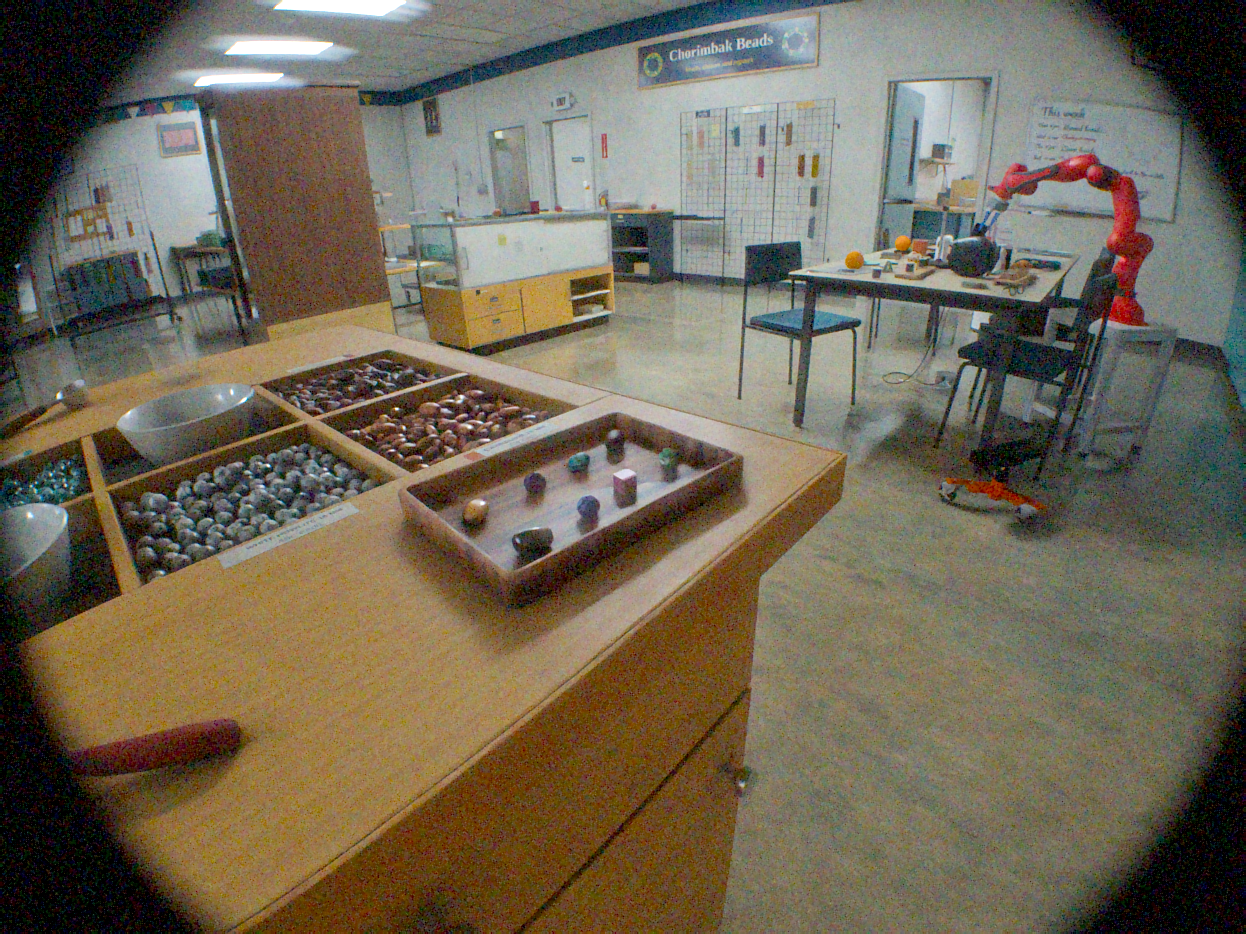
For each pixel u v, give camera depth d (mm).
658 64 6168
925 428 2716
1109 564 1690
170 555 365
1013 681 1306
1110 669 1305
